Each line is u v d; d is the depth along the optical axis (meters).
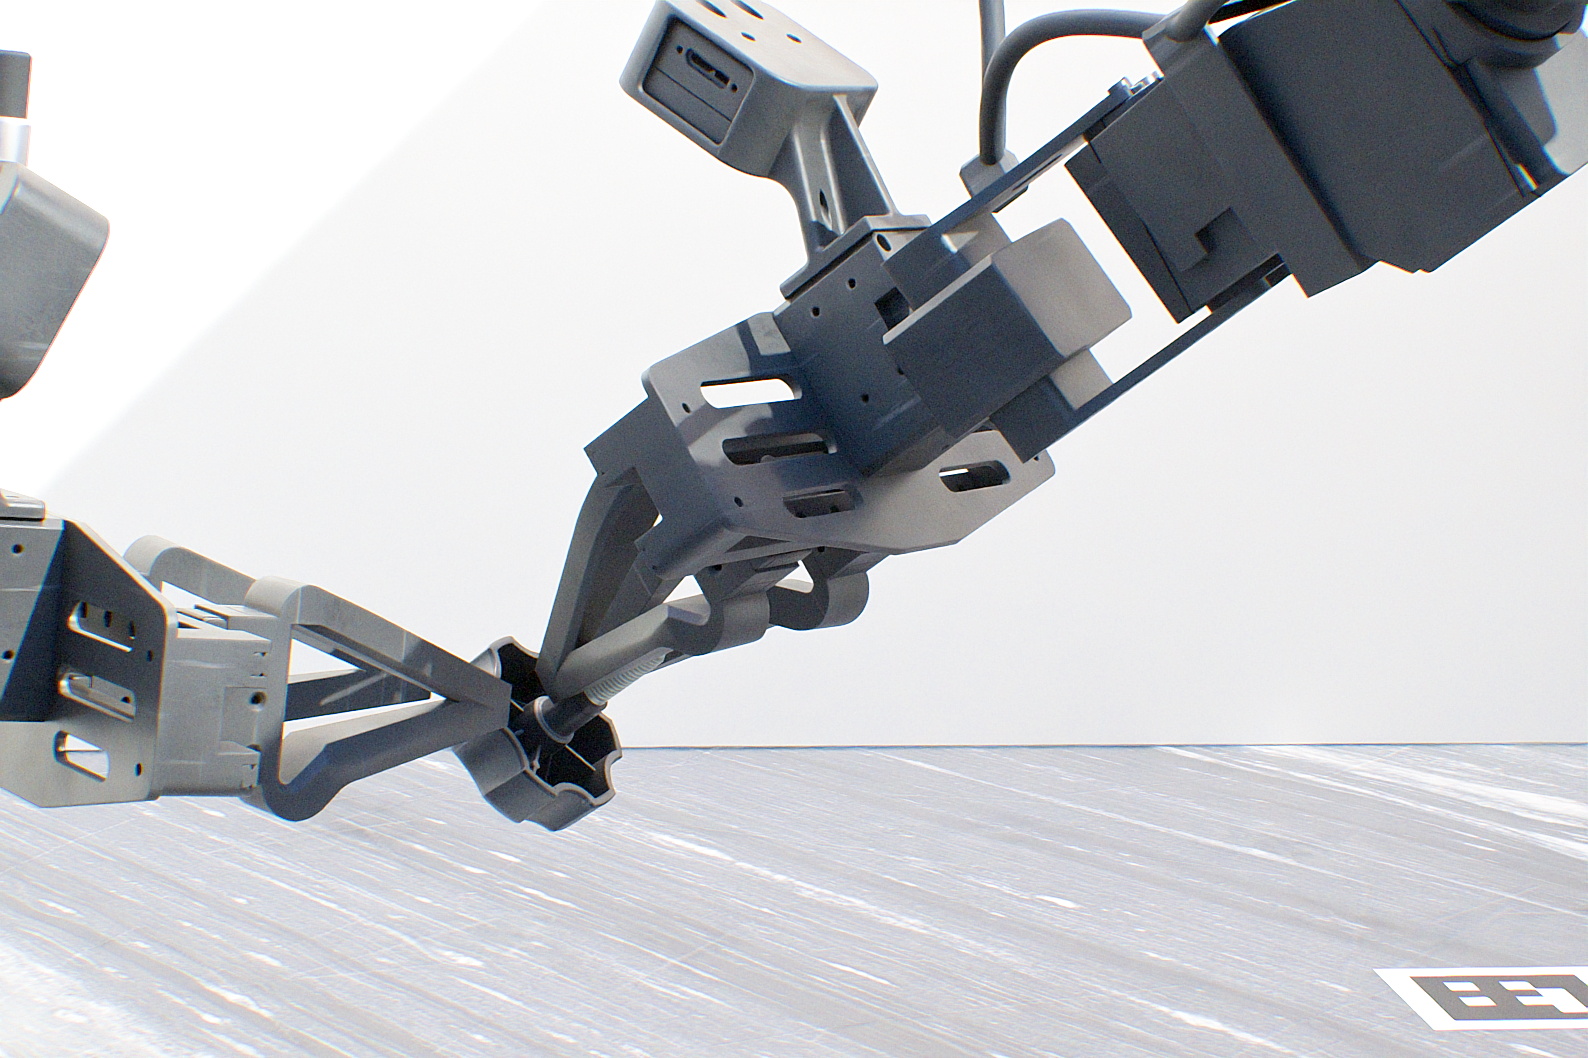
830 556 0.888
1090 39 1.552
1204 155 0.778
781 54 0.859
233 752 0.783
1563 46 0.730
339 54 1.526
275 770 0.820
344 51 1.526
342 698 0.904
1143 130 0.786
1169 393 1.576
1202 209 0.785
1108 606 1.586
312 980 1.181
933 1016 1.146
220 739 0.812
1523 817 1.456
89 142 1.522
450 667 0.858
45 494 1.539
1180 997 1.173
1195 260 0.793
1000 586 1.580
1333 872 1.354
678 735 1.577
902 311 0.844
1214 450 1.581
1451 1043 1.122
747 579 0.846
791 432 0.838
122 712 0.826
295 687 0.898
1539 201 1.579
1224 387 1.577
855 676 1.580
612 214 1.545
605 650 0.886
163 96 1.522
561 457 1.556
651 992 1.171
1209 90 0.763
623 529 0.876
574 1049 1.104
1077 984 1.187
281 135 1.528
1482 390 1.587
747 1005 1.156
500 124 1.536
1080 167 0.807
